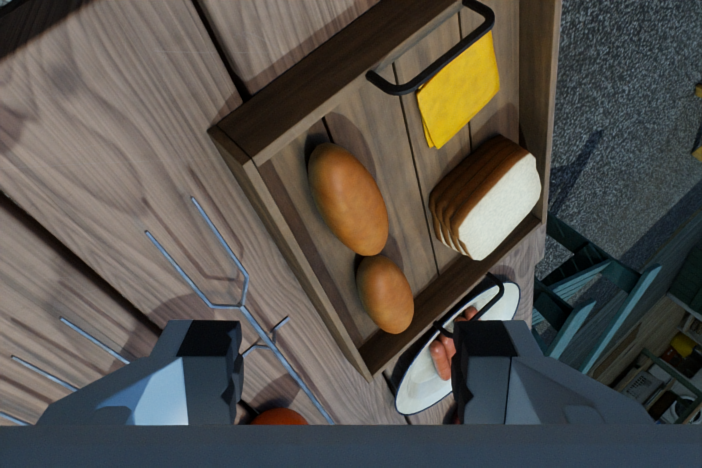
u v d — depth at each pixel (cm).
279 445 8.3
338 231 52.0
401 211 63.6
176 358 11.9
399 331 69.8
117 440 8.4
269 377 67.5
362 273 61.6
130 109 37.7
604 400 10.6
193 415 12.5
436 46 51.7
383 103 51.6
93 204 39.9
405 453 8.2
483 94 59.5
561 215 325.7
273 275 57.1
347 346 65.0
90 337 43.5
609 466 8.0
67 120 35.5
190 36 37.4
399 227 65.2
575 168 300.2
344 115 49.3
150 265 46.3
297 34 42.7
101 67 35.0
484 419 12.7
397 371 90.8
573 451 8.3
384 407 95.9
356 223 50.9
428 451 8.3
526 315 116.2
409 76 51.7
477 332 13.0
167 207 44.1
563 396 11.1
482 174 63.1
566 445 8.4
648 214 438.4
